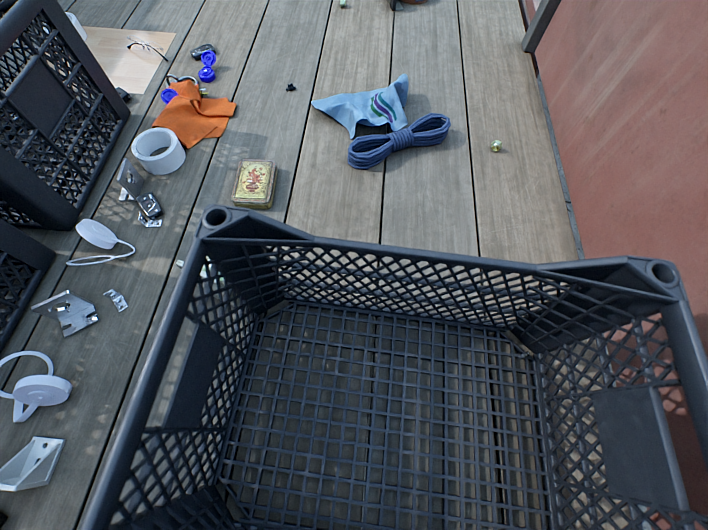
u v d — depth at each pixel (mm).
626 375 569
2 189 590
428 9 1118
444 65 988
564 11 867
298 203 761
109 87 793
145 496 328
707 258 456
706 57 484
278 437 552
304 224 736
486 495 520
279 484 523
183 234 728
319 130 863
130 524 307
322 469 521
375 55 1005
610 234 636
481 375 599
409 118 887
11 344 613
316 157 823
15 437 547
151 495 514
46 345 613
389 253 425
